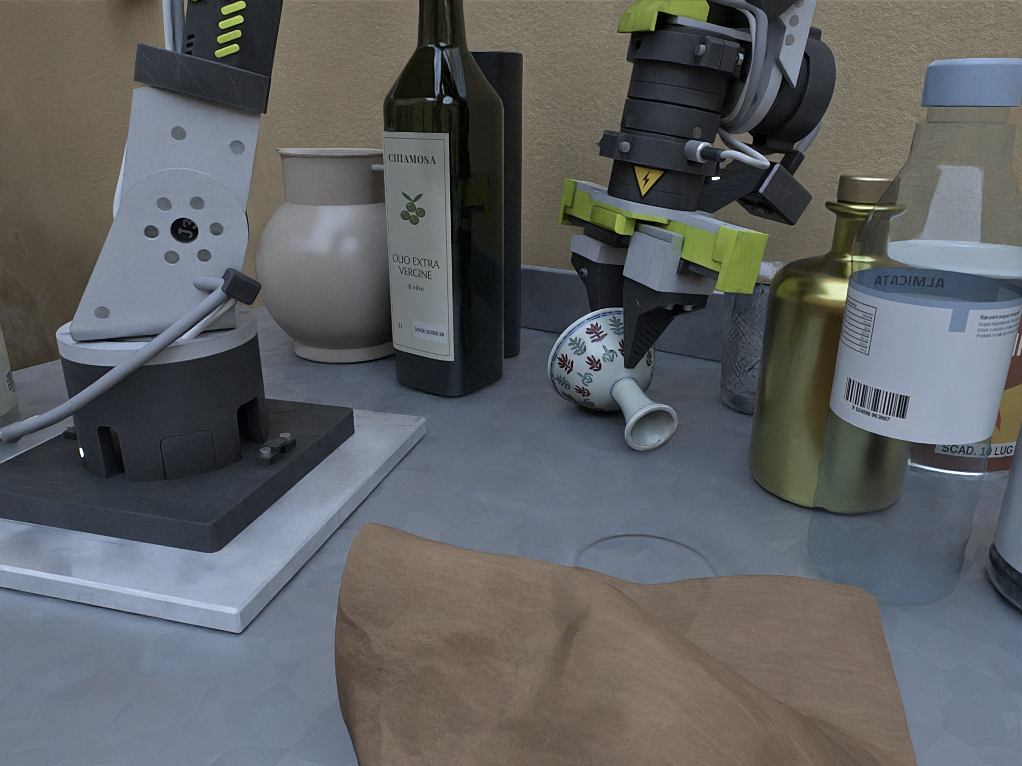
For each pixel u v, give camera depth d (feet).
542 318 2.343
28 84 3.726
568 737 0.610
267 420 1.386
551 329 2.337
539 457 1.508
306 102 2.791
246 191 1.172
